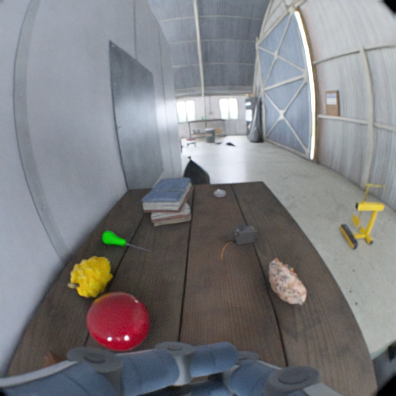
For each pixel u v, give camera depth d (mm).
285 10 2078
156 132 1554
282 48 3248
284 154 4086
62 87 381
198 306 260
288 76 3540
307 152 3419
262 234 419
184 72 6394
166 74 2110
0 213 208
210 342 195
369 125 1459
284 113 4358
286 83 3726
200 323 228
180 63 5984
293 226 426
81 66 447
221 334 205
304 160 3495
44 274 313
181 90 7110
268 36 3692
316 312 195
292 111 3855
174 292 291
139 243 433
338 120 2289
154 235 461
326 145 2866
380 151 1389
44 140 349
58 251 385
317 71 2412
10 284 194
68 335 182
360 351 83
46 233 352
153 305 265
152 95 1414
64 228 430
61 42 299
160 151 1690
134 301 231
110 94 705
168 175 2068
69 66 383
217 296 275
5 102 187
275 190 2181
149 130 1338
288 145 4512
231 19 3814
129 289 298
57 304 239
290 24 2340
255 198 602
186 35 4674
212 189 709
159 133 1701
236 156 4082
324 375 86
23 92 233
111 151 755
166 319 238
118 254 395
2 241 203
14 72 178
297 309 214
